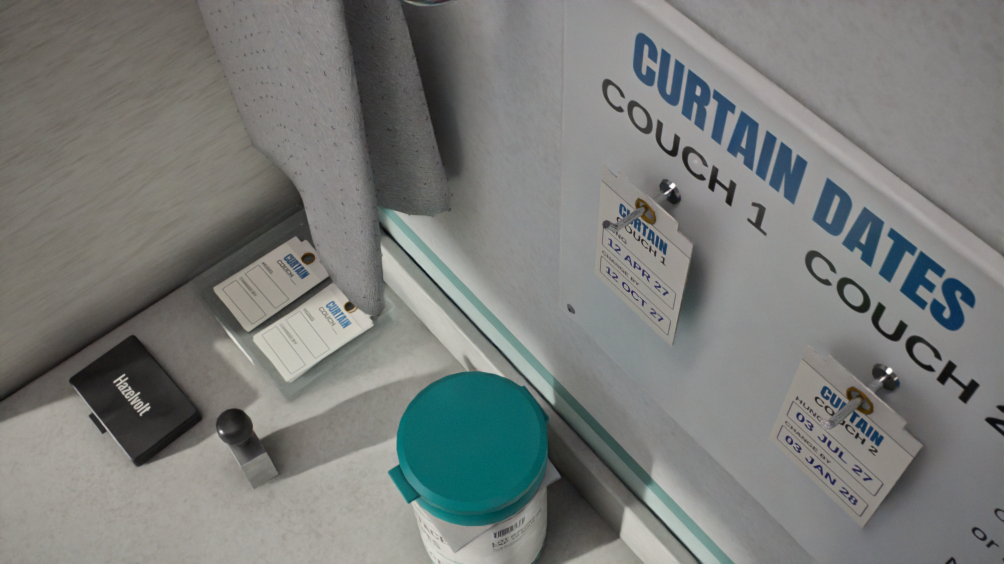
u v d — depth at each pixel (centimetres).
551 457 92.0
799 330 48.5
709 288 53.0
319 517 91.2
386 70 62.3
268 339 100.0
